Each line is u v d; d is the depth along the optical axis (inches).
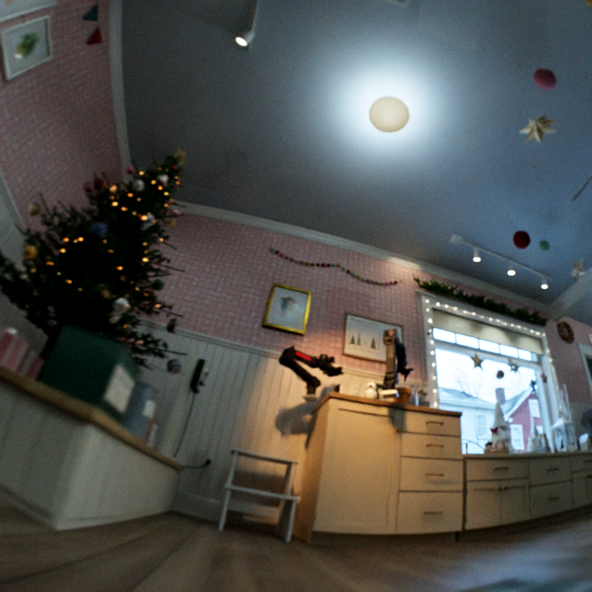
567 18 39.03
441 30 57.03
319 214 117.90
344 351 98.24
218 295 101.29
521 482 64.52
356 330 104.07
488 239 112.36
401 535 55.16
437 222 111.34
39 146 57.22
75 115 66.14
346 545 52.61
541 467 67.83
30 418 19.65
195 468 69.94
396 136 87.36
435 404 92.72
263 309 101.83
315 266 117.30
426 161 92.26
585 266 109.42
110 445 25.92
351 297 112.30
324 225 121.94
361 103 80.55
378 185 103.43
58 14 37.76
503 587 15.61
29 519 14.32
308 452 75.51
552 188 86.39
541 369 117.81
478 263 123.65
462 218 107.37
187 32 65.12
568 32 42.47
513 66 58.72
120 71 73.87
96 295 43.59
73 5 40.04
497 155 83.71
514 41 52.44
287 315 101.77
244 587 18.00
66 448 19.45
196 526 46.46
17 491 15.69
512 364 103.08
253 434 78.51
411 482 60.79
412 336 107.98
